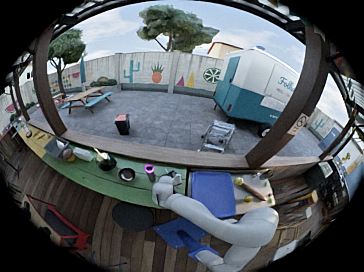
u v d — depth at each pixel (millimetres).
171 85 5133
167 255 361
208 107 4350
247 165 763
